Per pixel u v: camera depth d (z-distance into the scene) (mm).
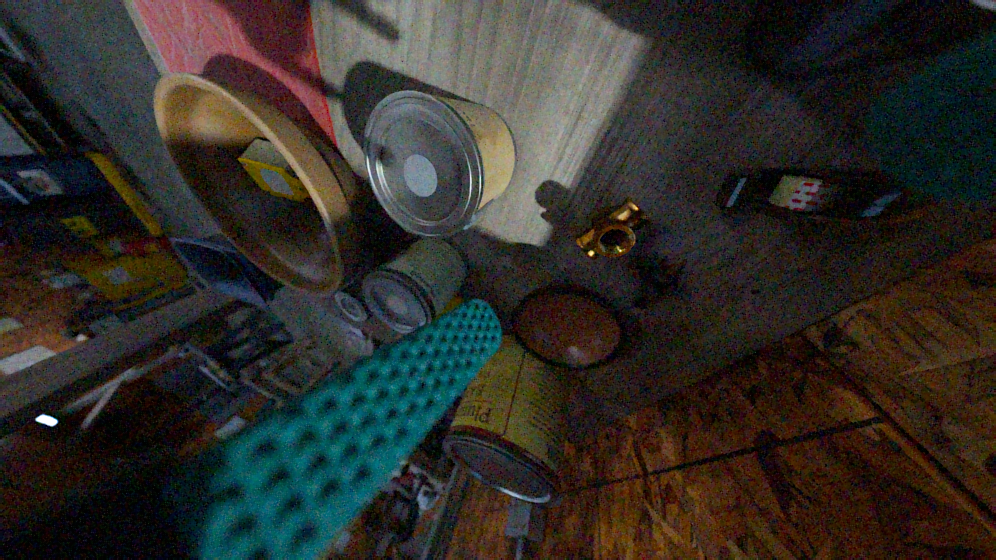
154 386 5090
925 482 155
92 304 3837
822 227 198
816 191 151
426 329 59
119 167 2951
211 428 5524
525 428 276
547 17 191
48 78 2409
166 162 2447
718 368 308
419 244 332
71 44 1966
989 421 145
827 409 209
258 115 210
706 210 221
